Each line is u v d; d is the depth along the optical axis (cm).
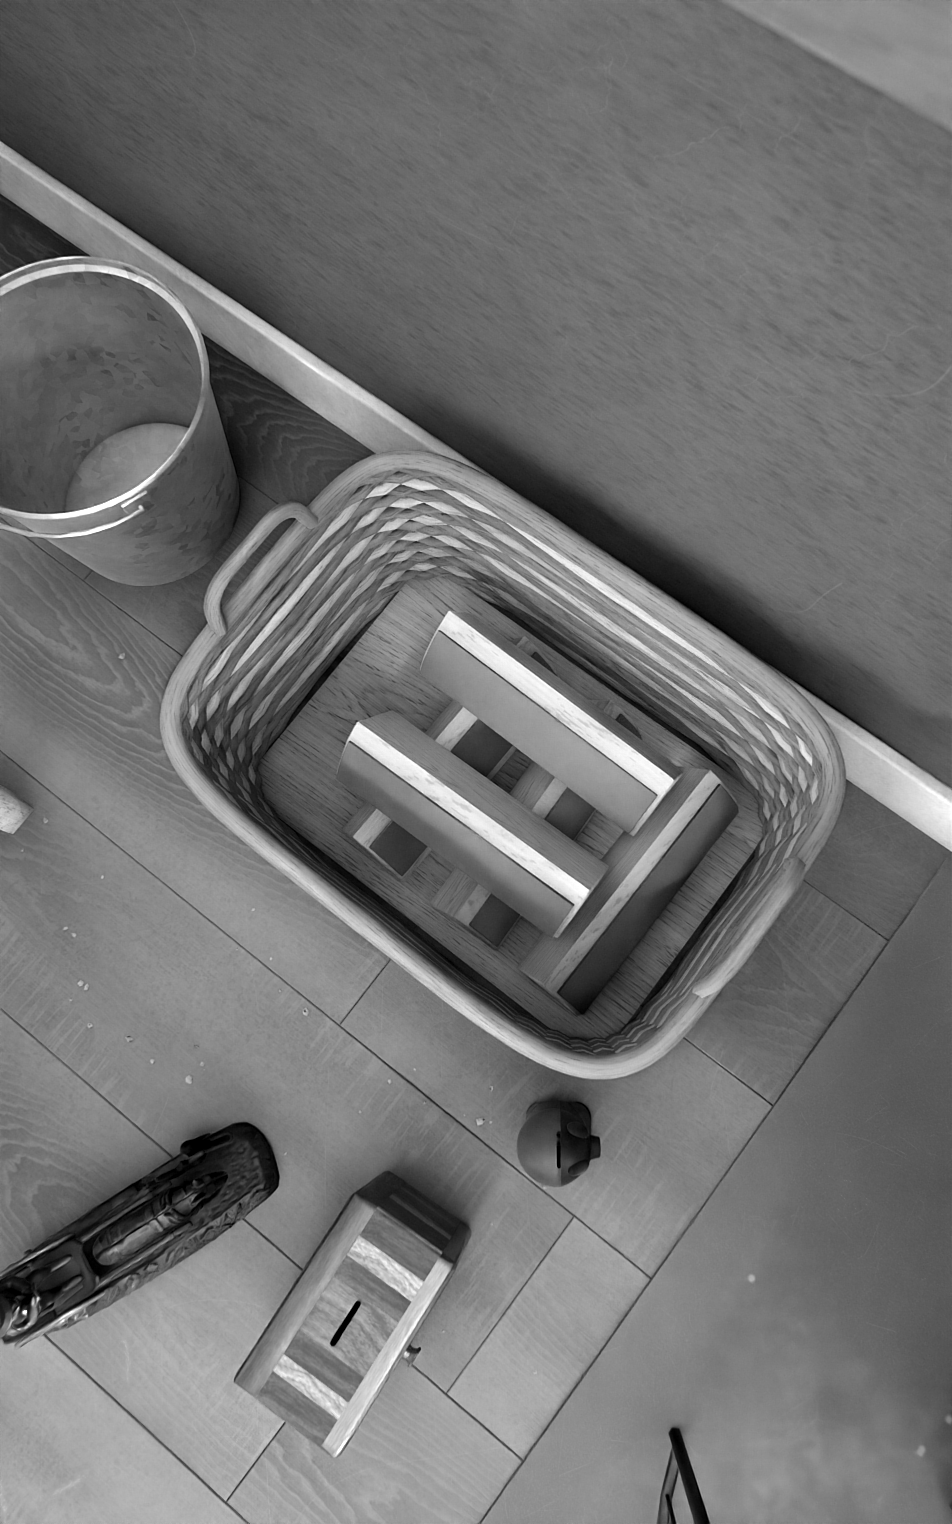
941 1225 107.9
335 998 116.0
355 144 81.1
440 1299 109.2
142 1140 113.9
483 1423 106.7
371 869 117.4
